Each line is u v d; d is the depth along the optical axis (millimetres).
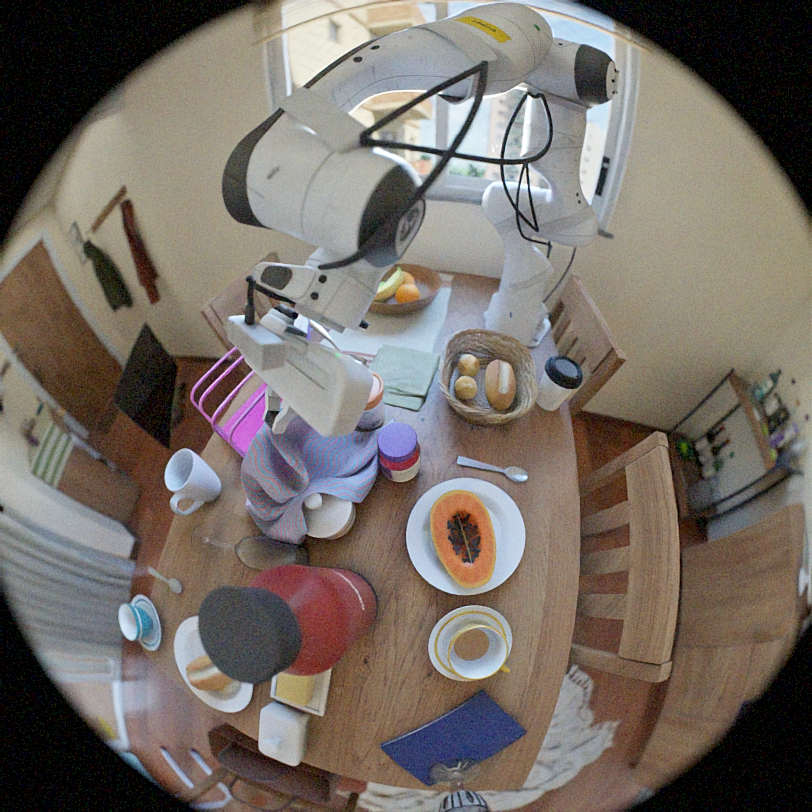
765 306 332
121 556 737
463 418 505
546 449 464
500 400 488
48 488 357
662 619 168
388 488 430
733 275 383
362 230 143
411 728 200
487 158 137
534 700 213
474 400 525
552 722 478
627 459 381
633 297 728
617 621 745
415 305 631
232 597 111
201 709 427
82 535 491
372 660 272
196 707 424
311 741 168
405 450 357
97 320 1261
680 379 921
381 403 454
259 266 198
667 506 251
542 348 628
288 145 102
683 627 519
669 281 596
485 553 324
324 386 235
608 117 256
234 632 98
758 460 533
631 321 815
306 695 204
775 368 410
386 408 522
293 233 159
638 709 378
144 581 787
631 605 236
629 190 419
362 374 239
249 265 979
